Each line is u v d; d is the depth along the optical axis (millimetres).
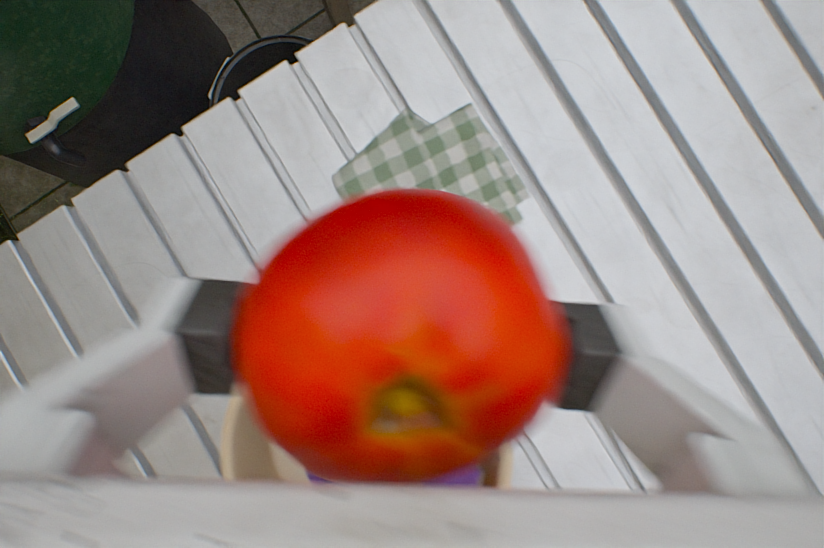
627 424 88
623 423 88
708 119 379
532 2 387
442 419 79
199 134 403
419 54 392
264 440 380
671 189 380
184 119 969
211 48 1021
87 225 409
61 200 1158
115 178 407
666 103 381
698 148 379
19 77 622
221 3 1135
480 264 72
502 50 388
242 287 89
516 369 73
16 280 412
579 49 385
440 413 78
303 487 52
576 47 385
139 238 406
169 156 404
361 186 373
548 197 387
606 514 52
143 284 406
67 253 410
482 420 76
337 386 71
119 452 77
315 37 1122
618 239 383
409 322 70
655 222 381
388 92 406
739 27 377
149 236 405
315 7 1122
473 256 73
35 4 583
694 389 78
